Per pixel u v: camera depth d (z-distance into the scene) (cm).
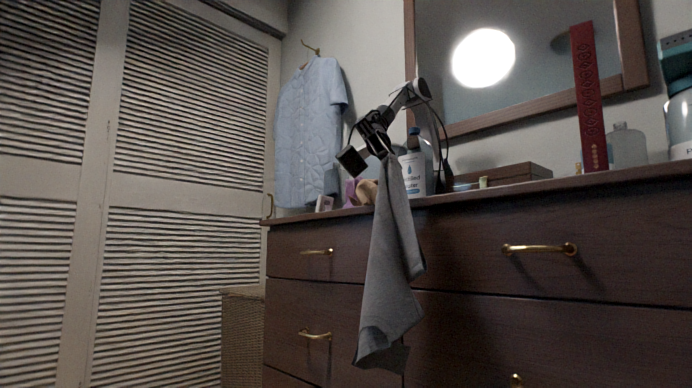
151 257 158.1
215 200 179.3
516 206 61.8
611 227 51.7
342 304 90.3
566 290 54.9
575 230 54.9
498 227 63.6
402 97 101.4
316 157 162.3
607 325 50.8
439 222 72.4
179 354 160.2
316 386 94.7
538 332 57.1
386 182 72.5
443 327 69.3
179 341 161.2
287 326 106.2
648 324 47.6
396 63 148.2
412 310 63.1
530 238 59.5
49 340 128.2
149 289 155.5
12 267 123.7
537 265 58.3
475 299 65.2
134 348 148.9
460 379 65.7
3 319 121.4
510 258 61.5
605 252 51.9
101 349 140.8
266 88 208.5
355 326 86.2
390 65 150.5
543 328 56.6
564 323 54.6
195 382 163.5
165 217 163.9
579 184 53.9
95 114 144.8
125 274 149.2
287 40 214.7
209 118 193.7
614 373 49.6
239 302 143.4
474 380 63.8
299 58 202.8
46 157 132.8
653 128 85.4
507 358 60.1
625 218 50.6
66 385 129.3
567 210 56.0
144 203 157.0
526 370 57.8
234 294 145.4
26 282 125.7
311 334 91.5
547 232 57.7
